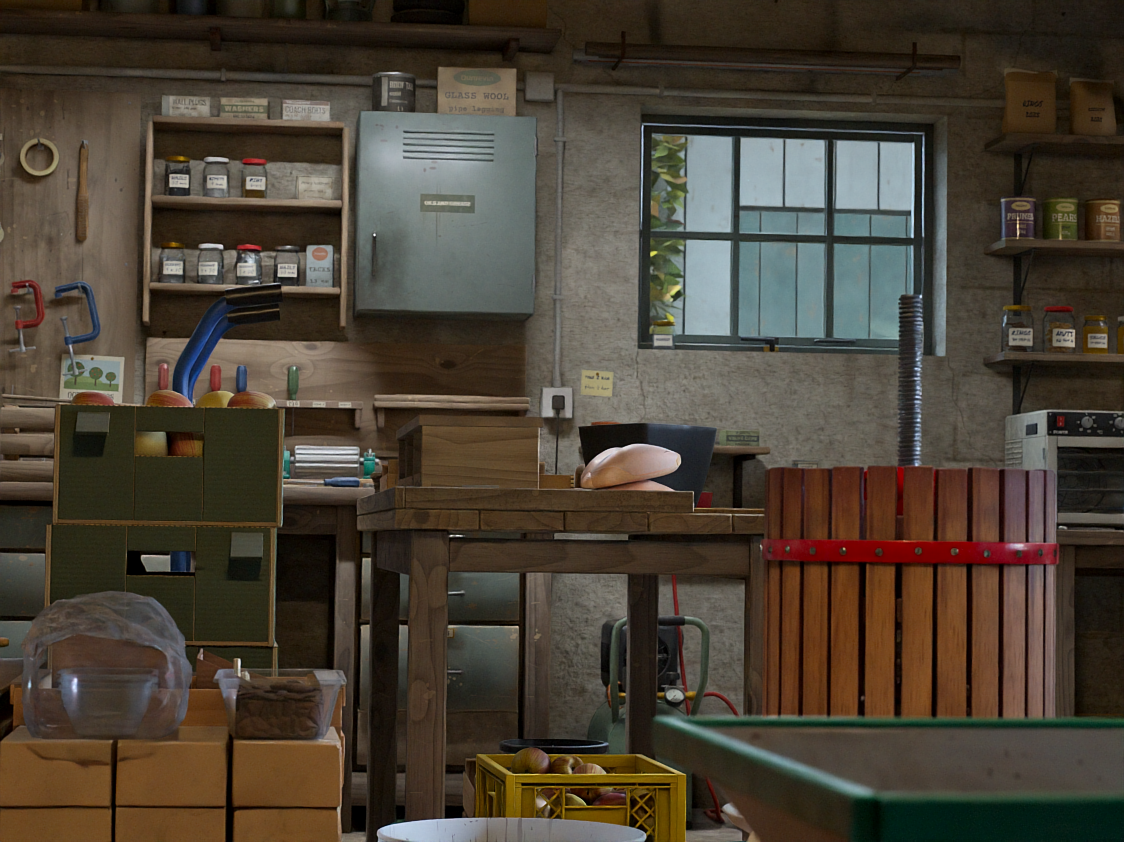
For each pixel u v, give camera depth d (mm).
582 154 7469
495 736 6734
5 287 7221
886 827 1071
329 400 7325
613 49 7312
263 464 3484
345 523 6707
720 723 1536
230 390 7293
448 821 3679
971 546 2677
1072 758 1558
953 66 7437
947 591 2673
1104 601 7596
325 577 7326
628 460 4538
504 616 6729
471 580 6722
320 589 7322
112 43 7320
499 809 4420
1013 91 7487
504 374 7389
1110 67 7671
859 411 7533
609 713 7034
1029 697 2714
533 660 6750
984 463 7571
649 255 7635
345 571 6701
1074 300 7626
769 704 2785
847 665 2690
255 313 4487
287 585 7312
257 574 3469
